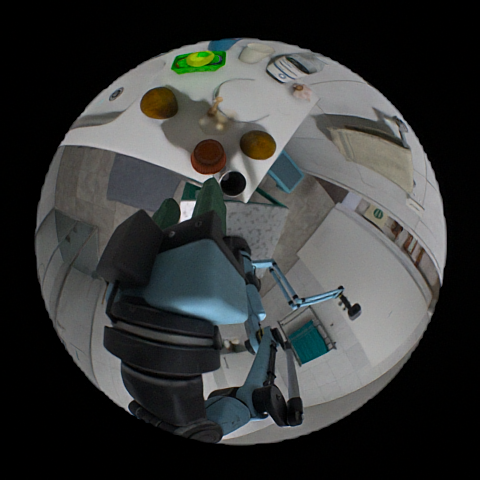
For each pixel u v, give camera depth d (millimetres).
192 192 899
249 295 434
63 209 544
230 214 574
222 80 157
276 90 194
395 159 139
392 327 560
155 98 111
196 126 226
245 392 77
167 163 258
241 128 255
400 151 97
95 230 862
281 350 1748
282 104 225
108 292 63
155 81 101
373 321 804
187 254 56
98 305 976
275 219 656
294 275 2117
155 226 67
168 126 204
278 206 633
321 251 1674
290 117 253
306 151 738
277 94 203
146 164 817
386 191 377
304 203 1512
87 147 425
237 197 364
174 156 254
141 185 902
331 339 1236
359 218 1343
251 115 238
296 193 1401
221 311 51
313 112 317
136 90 132
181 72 103
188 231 68
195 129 230
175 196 1074
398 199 318
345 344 1044
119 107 149
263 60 111
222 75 145
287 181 1065
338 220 1569
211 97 186
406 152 78
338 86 107
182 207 494
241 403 60
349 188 729
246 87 182
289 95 206
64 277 350
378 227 1159
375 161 227
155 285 52
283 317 1998
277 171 990
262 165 327
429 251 176
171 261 57
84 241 685
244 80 165
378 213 1139
